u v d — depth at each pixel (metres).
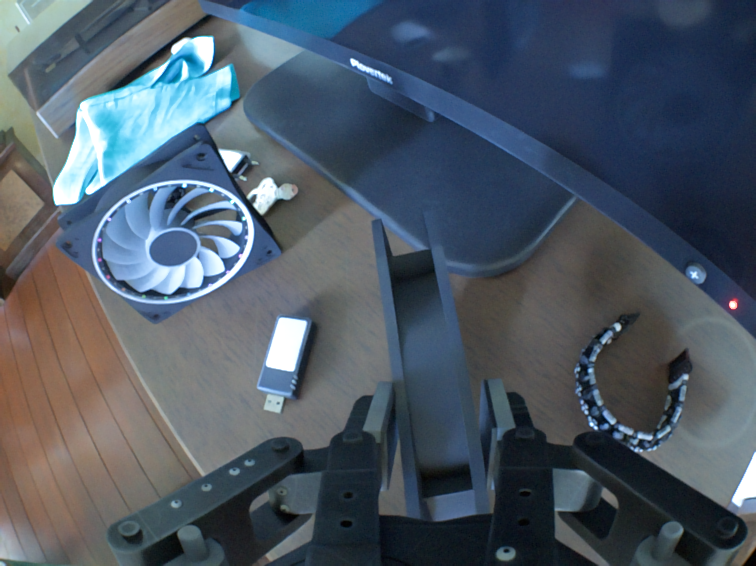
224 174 0.256
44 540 0.910
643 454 0.195
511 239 0.276
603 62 0.155
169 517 0.076
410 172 0.326
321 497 0.079
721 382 0.196
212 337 0.309
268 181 0.371
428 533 0.072
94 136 0.471
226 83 0.478
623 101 0.160
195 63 0.540
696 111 0.128
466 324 0.269
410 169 0.327
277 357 0.275
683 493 0.062
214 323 0.315
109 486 0.987
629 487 0.071
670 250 0.191
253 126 0.427
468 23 0.206
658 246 0.198
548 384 0.235
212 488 0.088
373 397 0.137
